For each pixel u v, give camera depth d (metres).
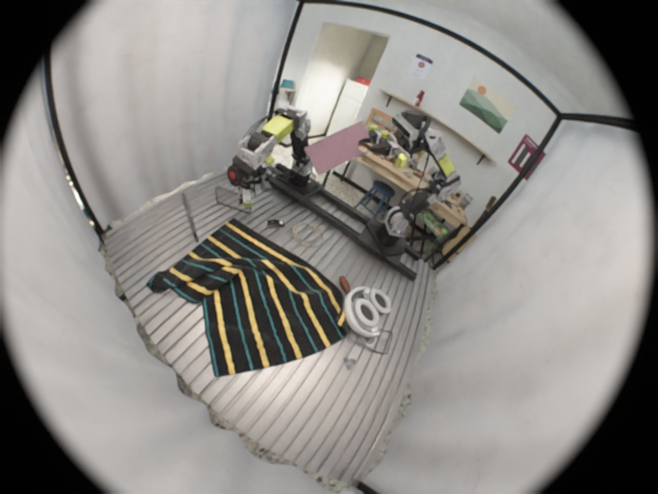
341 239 0.782
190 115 0.519
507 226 0.474
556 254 0.224
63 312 0.080
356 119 2.181
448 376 0.342
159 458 0.061
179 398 0.232
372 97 1.910
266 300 0.491
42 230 0.072
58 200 0.156
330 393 0.392
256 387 0.355
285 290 0.526
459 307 0.526
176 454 0.088
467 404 0.245
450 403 0.289
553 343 0.139
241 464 0.159
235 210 0.706
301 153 0.716
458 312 0.517
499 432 0.120
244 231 0.647
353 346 0.501
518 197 0.449
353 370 0.450
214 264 0.485
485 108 1.273
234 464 0.138
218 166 0.809
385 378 0.451
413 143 0.463
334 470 0.242
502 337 0.269
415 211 0.655
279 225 0.709
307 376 0.411
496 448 0.098
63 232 0.156
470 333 0.391
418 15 0.993
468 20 0.739
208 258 0.531
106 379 0.091
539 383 0.126
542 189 0.334
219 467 0.105
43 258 0.071
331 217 0.808
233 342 0.399
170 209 0.599
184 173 0.684
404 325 0.594
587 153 0.136
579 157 0.168
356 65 2.973
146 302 0.373
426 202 0.622
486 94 1.178
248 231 0.653
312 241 0.726
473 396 0.246
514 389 0.168
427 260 1.987
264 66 0.623
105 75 0.166
